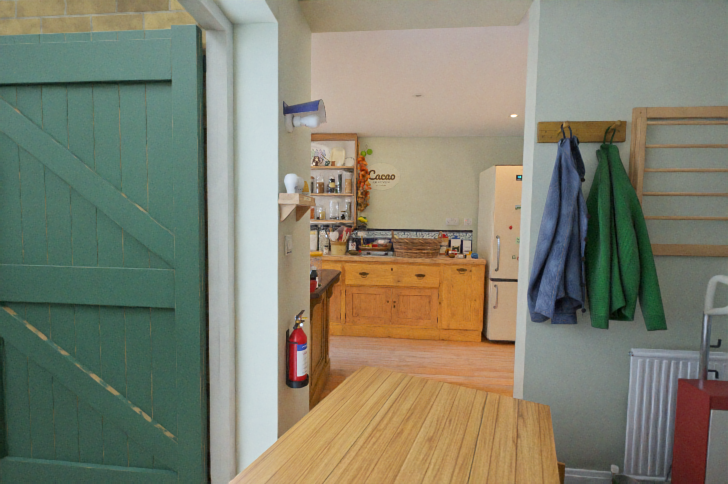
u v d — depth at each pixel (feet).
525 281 5.216
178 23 4.464
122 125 4.395
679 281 4.929
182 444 4.491
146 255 4.465
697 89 4.766
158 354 4.529
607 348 5.075
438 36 6.224
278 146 4.471
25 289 4.579
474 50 6.717
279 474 2.801
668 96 4.806
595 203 4.715
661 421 4.839
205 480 4.585
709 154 4.799
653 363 4.821
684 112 4.737
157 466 4.623
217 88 4.297
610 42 4.837
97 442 4.689
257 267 4.557
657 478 4.893
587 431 5.171
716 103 4.754
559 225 4.533
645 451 4.886
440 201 13.848
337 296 12.395
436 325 12.117
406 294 12.155
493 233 11.535
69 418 4.708
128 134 4.394
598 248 4.557
